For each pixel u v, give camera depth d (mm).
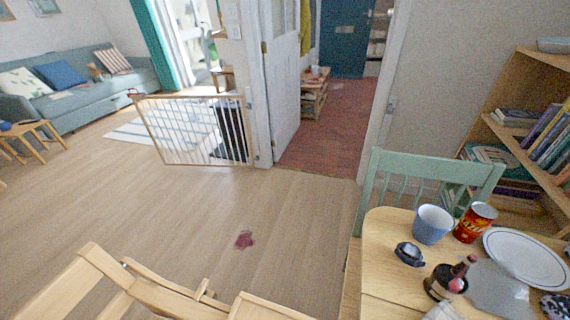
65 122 2755
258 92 1591
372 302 492
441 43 1097
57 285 424
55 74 2968
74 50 3280
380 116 1405
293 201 1715
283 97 1974
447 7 1011
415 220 584
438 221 596
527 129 1022
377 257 574
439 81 1197
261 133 1816
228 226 1560
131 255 1421
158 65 3753
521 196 1103
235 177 1989
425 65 1174
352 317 713
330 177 1914
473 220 543
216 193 1836
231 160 2204
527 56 989
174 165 2128
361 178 1758
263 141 1862
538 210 993
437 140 1393
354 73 3989
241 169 2078
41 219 1716
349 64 3941
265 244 1429
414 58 1171
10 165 2366
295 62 2122
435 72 1178
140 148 2495
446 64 1141
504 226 970
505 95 1101
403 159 723
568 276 497
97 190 1955
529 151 870
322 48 3932
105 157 2385
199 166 2154
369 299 497
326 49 3929
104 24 3789
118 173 2139
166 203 1777
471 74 1133
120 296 549
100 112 3119
